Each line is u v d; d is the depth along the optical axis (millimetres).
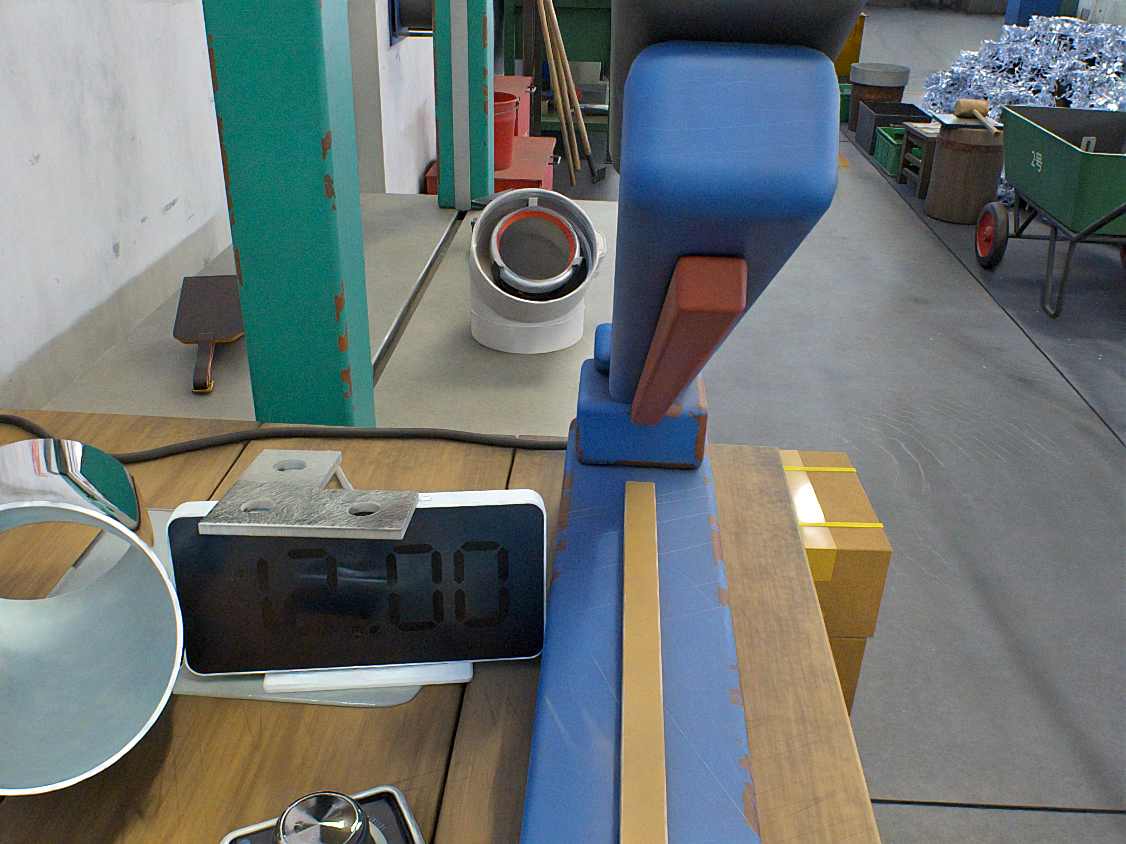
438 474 662
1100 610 1907
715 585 463
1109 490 2309
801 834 411
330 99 670
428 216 1502
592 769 363
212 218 1560
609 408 539
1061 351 3041
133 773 430
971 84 5222
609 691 399
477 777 434
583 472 551
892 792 1503
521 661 502
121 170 1261
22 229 1052
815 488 1636
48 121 1089
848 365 2905
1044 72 5038
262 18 639
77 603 523
